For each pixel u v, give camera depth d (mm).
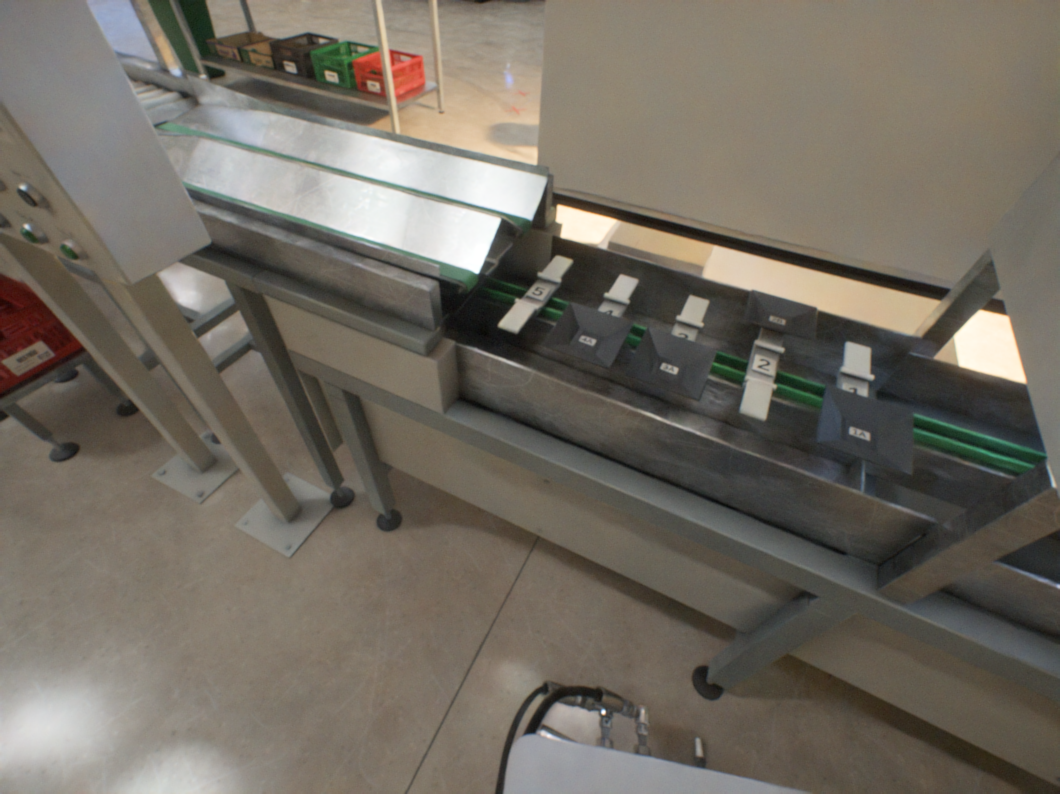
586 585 1396
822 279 2060
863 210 1046
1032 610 657
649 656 1276
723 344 1046
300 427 1259
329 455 1377
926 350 894
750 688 1235
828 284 2037
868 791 1113
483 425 883
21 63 533
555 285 962
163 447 1665
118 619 1300
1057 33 791
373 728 1154
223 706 1176
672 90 1049
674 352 798
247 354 1979
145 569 1388
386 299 793
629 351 891
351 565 1413
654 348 804
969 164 930
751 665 1011
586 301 1131
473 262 862
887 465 655
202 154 1065
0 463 1607
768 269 2099
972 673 771
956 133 909
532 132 3651
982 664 690
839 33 886
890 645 817
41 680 1208
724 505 1205
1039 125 863
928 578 640
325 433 1214
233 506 1526
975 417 927
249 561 1411
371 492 1344
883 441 694
